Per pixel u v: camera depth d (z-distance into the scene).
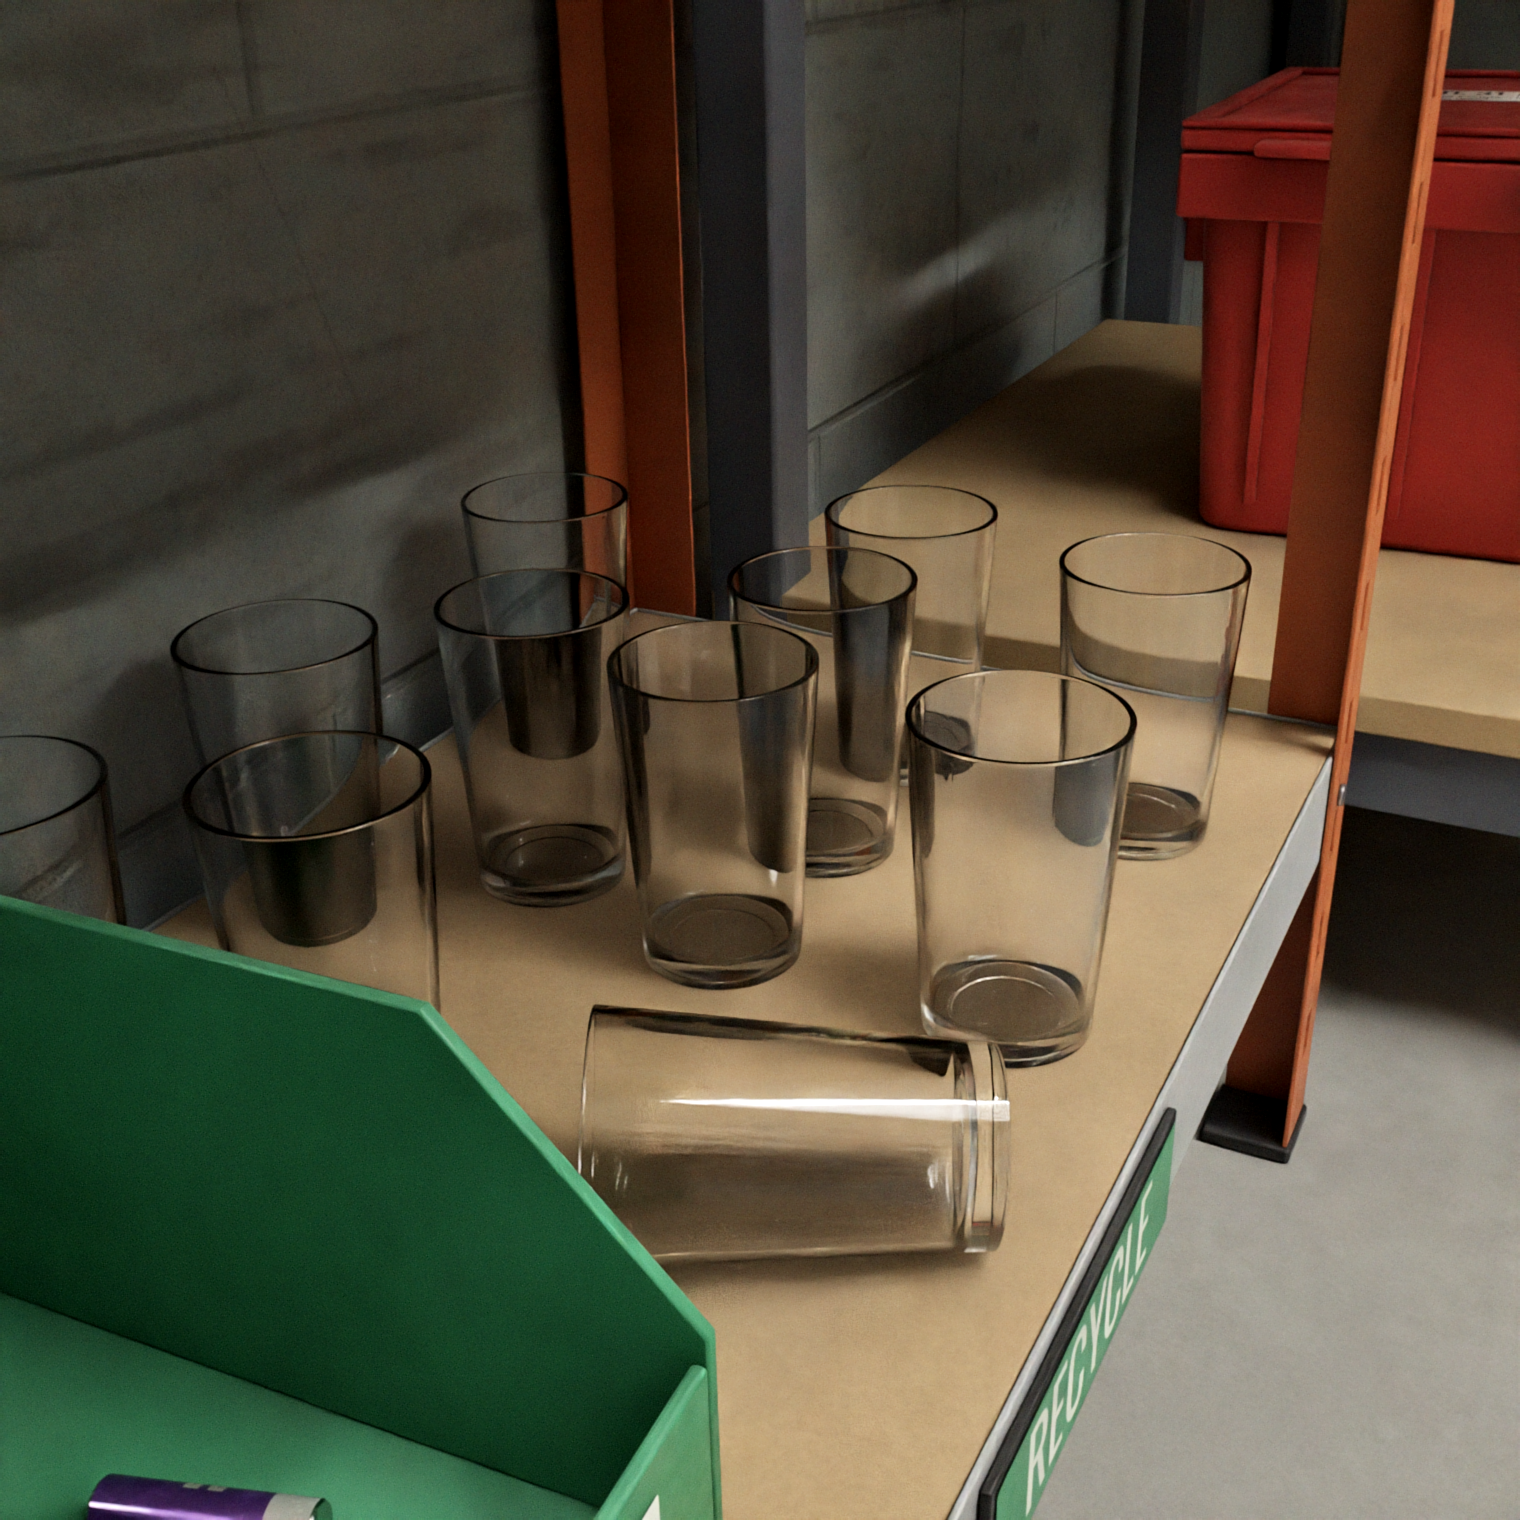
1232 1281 0.737
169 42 0.578
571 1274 0.361
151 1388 0.423
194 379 0.615
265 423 0.650
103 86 0.558
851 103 1.038
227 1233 0.403
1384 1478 0.645
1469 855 1.051
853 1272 0.459
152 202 0.584
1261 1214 0.773
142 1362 0.431
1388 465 0.690
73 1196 0.422
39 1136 0.418
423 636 0.759
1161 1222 0.531
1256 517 0.990
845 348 1.092
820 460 1.089
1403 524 0.958
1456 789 0.804
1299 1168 0.800
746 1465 0.404
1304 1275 0.739
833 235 1.048
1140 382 1.304
